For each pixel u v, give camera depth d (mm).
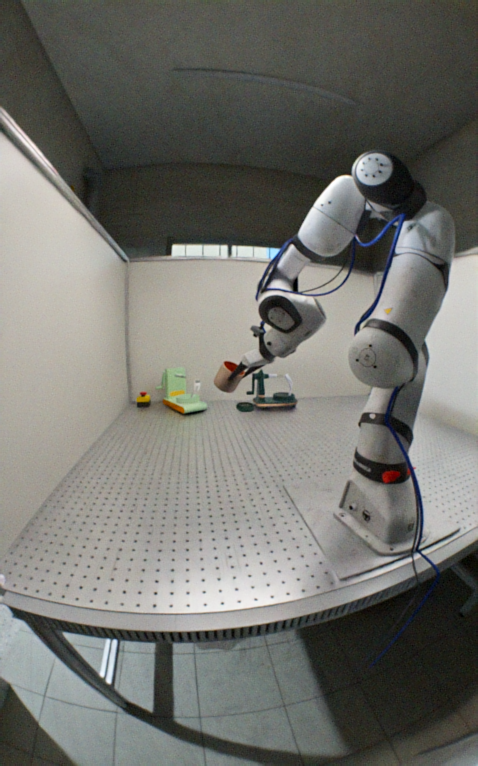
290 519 514
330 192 412
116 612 280
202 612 297
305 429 1066
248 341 1524
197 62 666
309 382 1629
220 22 361
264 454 841
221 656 738
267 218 2039
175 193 1882
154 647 756
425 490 553
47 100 569
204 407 1324
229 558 410
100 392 1008
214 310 1461
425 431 969
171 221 1942
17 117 461
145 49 503
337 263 2208
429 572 327
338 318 1566
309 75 730
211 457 822
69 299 695
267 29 402
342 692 505
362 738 276
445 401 1059
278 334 687
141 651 725
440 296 333
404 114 837
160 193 1863
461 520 407
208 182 1893
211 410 1363
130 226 1900
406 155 1290
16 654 503
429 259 310
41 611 243
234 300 1463
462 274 849
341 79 705
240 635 288
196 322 1462
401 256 347
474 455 689
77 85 642
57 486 595
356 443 899
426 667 481
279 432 1039
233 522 511
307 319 630
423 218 294
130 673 607
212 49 566
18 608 231
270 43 508
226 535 471
